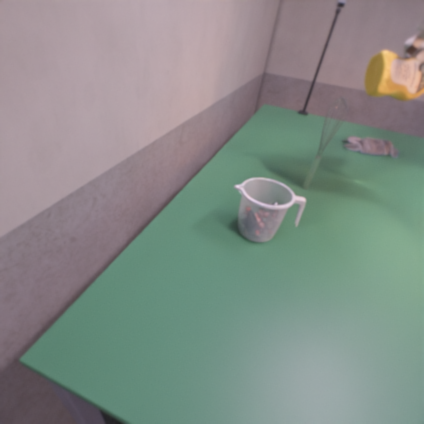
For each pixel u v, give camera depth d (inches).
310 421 14.19
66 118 18.04
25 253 18.33
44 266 20.44
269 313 19.25
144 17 22.40
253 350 16.93
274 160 41.53
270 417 14.13
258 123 56.21
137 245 23.23
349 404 15.07
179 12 27.34
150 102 27.47
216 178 34.66
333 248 25.97
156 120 29.84
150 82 26.32
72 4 15.85
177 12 26.98
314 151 46.71
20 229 17.33
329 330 18.70
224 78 48.96
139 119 26.52
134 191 30.15
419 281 23.67
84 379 14.55
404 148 53.97
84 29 17.19
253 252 24.21
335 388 15.67
